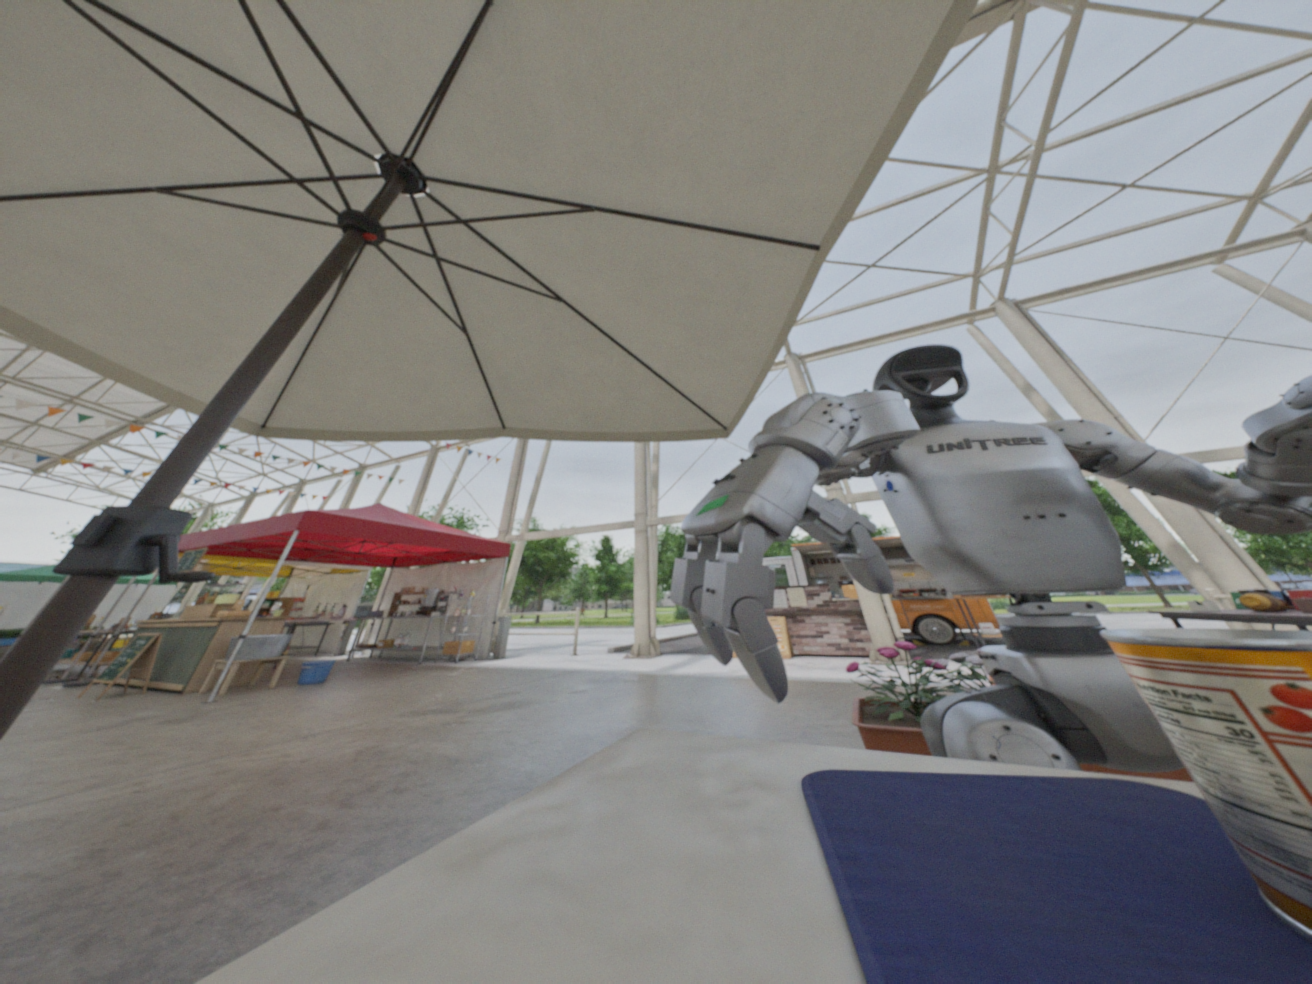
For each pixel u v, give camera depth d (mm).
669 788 239
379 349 2040
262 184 1358
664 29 917
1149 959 116
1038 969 113
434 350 2068
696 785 242
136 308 1596
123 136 1164
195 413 2090
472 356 2124
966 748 340
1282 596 2165
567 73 1045
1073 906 136
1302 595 2066
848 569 239
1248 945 119
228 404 809
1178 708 148
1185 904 136
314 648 7493
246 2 864
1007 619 430
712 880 158
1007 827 184
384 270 1731
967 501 452
